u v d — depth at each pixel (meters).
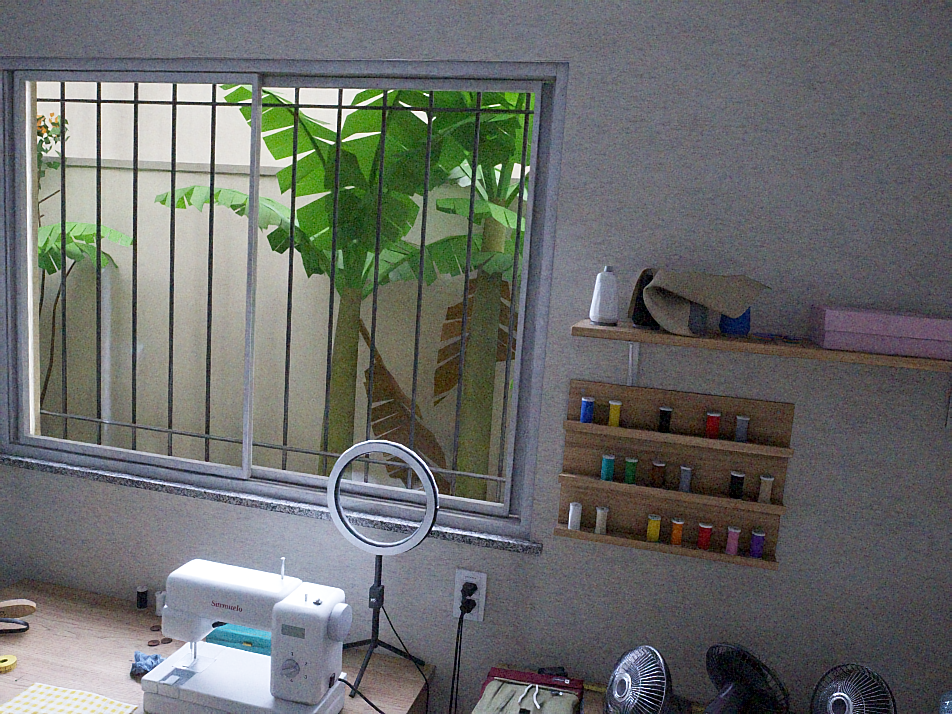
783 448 1.496
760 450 1.508
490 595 1.762
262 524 1.892
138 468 1.980
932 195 1.437
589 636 1.713
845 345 1.326
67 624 1.866
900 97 1.430
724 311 1.395
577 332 1.417
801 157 1.486
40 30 1.881
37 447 2.063
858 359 1.301
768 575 1.598
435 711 1.834
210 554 1.941
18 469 2.064
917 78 1.419
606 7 1.542
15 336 2.053
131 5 1.810
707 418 1.552
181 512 1.948
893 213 1.457
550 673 1.626
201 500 1.928
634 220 1.579
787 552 1.583
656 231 1.571
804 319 1.520
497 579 1.752
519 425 1.761
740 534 1.591
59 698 1.575
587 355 1.638
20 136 1.958
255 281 1.854
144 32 1.810
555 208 1.630
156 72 1.834
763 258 1.526
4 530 2.103
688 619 1.652
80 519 2.032
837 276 1.495
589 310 1.625
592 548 1.687
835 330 1.324
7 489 2.083
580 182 1.597
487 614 1.769
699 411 1.582
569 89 1.580
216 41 1.766
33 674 1.651
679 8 1.508
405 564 1.806
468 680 1.802
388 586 1.825
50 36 1.876
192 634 1.537
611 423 1.597
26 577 2.104
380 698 1.660
